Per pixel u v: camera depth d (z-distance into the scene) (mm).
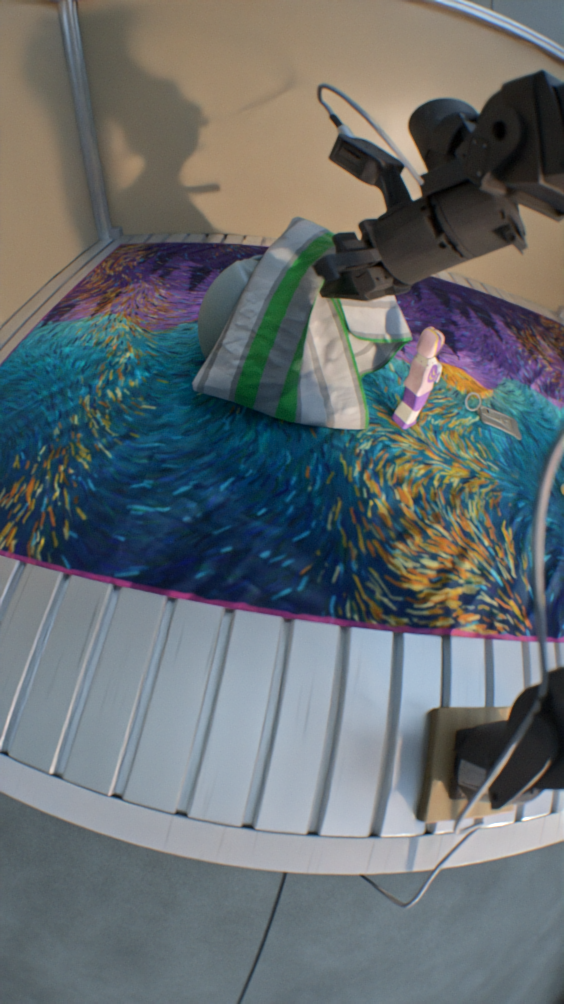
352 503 337
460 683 234
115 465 382
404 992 310
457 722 207
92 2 303
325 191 634
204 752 233
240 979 451
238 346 342
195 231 798
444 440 373
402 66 325
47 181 570
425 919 470
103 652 279
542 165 74
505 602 263
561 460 345
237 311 337
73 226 711
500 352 480
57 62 409
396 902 155
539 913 321
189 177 681
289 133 542
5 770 228
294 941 514
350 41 316
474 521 313
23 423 432
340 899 574
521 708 133
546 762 97
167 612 307
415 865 161
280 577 303
